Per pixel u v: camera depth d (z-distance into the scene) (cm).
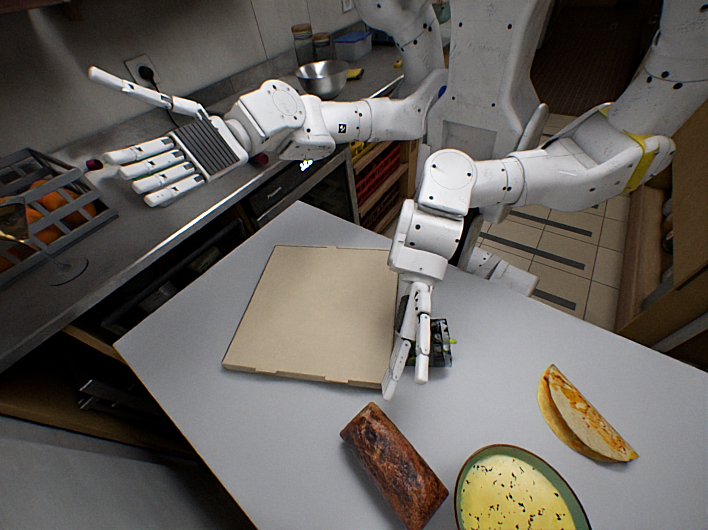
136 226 75.0
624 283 143.8
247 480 45.1
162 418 104.0
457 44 45.3
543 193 46.3
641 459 42.1
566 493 35.7
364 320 57.7
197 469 108.6
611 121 43.2
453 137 60.6
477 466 39.1
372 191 163.1
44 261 68.4
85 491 42.7
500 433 45.9
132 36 96.1
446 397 50.2
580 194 45.1
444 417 48.2
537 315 58.6
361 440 40.6
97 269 65.6
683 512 38.1
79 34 86.2
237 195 82.0
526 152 46.2
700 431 43.6
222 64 122.8
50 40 82.0
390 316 57.7
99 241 72.4
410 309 40.6
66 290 62.1
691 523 37.4
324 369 52.1
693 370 49.1
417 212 42.8
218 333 63.2
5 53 76.6
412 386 51.9
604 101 284.8
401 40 55.7
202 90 118.8
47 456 43.4
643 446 43.1
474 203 47.1
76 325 64.4
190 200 80.6
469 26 42.7
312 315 59.7
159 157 37.9
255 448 47.9
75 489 41.6
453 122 57.0
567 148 46.9
